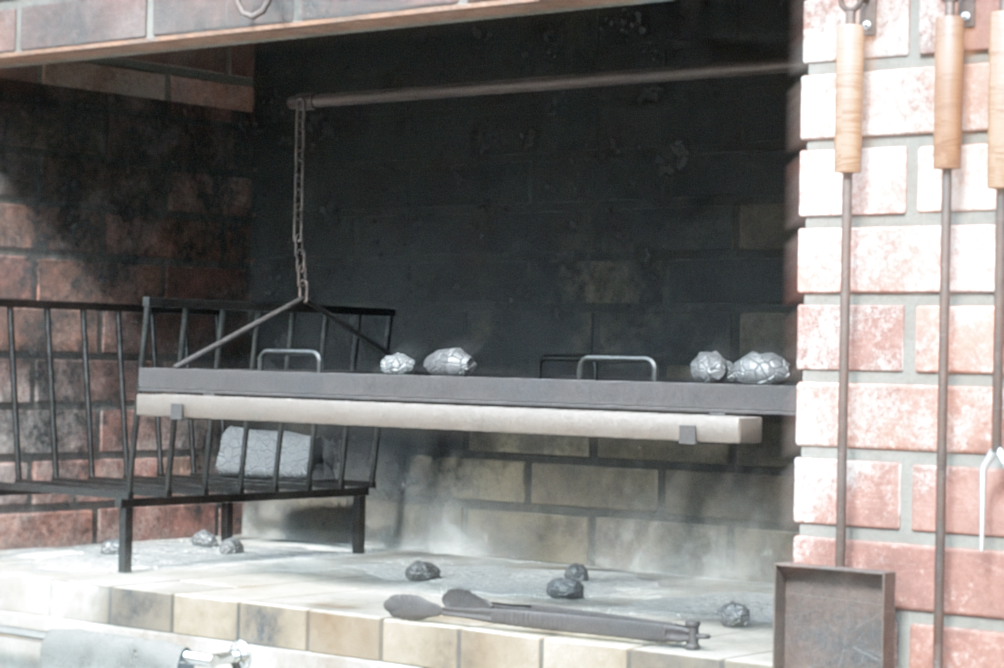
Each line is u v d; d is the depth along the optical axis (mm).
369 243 3510
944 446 2075
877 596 2116
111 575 2979
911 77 2147
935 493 2123
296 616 2642
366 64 3523
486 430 2479
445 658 2492
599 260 3230
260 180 3664
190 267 3574
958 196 2116
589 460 3241
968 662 2097
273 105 3649
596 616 2444
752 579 3056
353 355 3293
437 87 2985
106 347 3440
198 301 3035
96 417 3426
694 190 3129
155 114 3514
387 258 3486
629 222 3198
